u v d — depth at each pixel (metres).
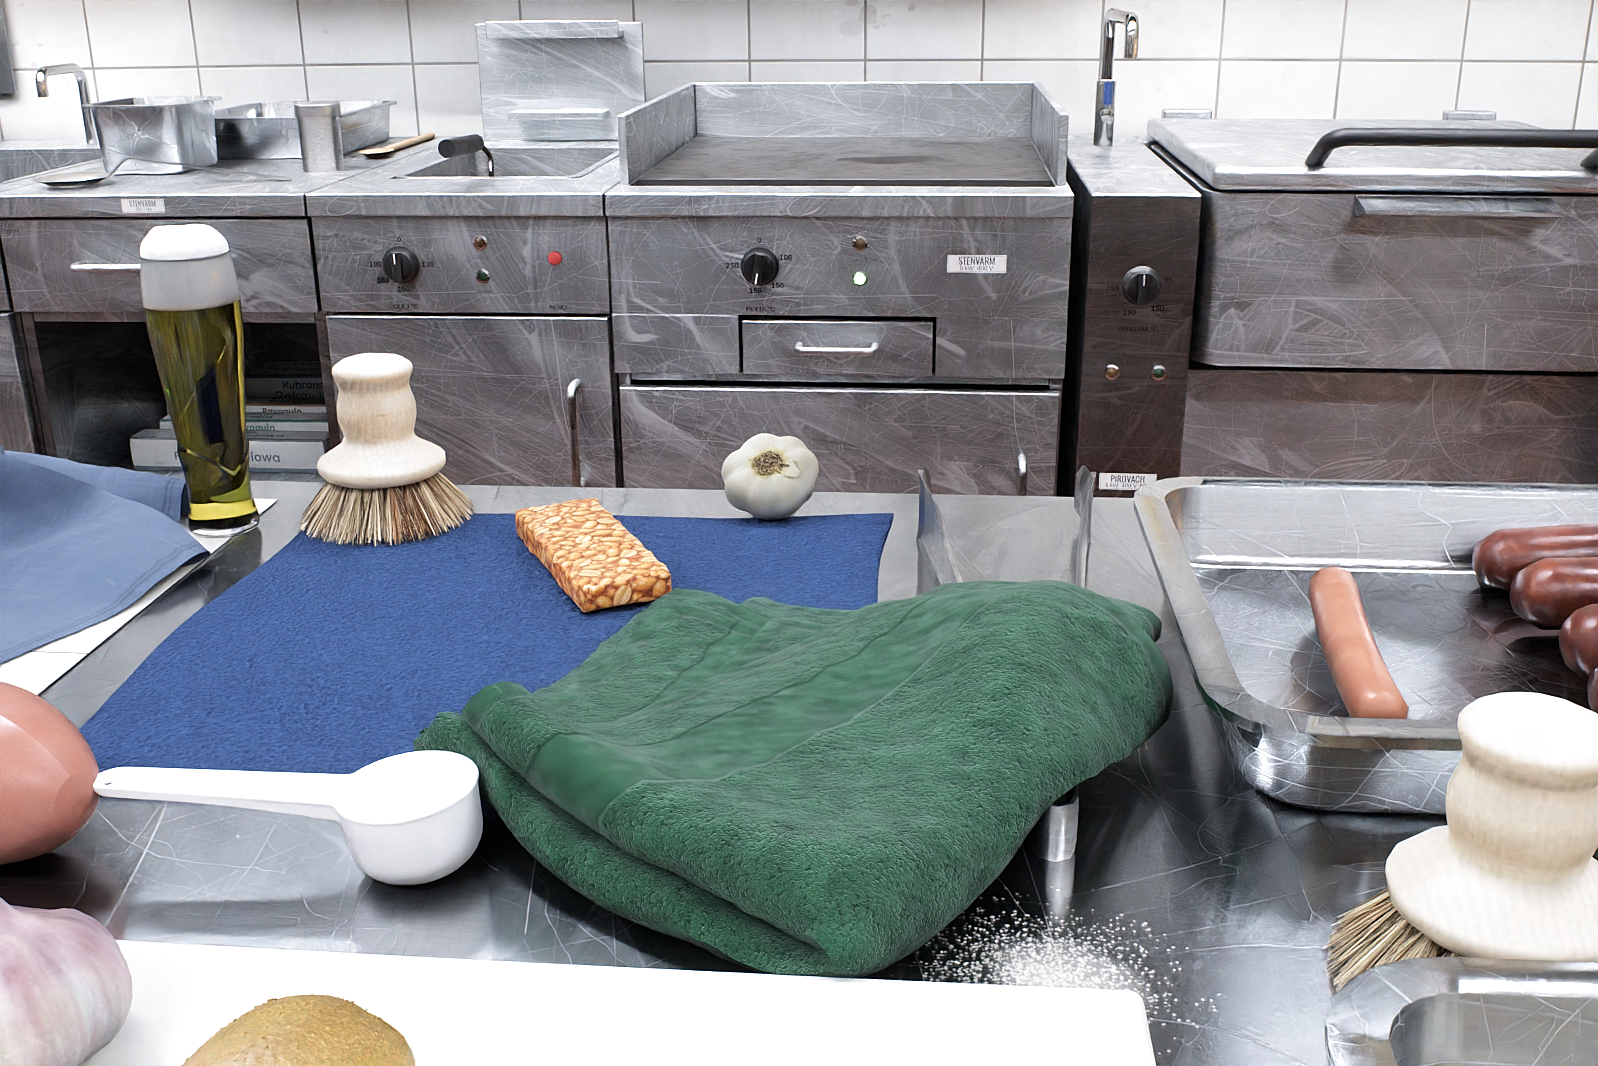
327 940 0.452
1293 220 1.926
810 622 0.605
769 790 0.467
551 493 0.838
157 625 0.673
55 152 2.594
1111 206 1.927
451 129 2.733
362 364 0.756
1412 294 1.945
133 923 0.461
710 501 0.823
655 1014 0.395
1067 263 1.957
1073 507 0.808
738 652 0.580
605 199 1.970
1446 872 0.407
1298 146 2.105
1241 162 1.935
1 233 2.071
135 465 2.325
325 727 0.578
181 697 0.603
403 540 0.760
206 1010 0.398
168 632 0.666
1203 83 2.591
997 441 2.048
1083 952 0.443
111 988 0.367
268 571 0.729
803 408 2.057
